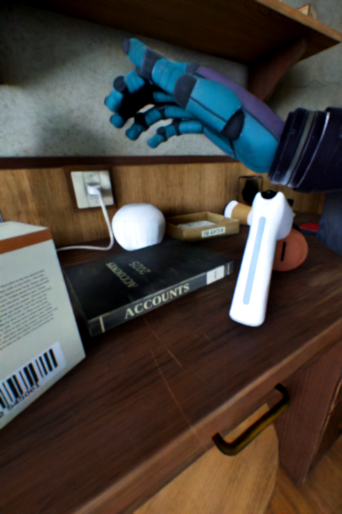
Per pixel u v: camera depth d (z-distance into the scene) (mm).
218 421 154
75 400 162
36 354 159
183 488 300
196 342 211
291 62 538
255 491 295
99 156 504
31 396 160
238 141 176
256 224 224
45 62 411
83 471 123
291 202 653
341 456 650
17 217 458
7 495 115
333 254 400
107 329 231
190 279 290
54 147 457
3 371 141
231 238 515
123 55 472
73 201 499
